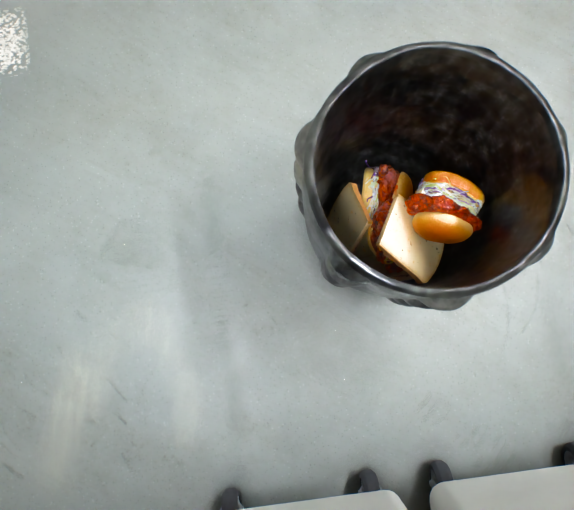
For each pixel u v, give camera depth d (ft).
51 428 3.431
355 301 3.519
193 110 3.652
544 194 2.134
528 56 3.695
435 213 2.605
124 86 3.668
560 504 2.512
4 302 3.514
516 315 3.511
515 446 3.424
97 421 3.436
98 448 3.419
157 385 3.460
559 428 3.436
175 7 3.728
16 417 3.438
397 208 2.789
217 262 3.544
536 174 2.219
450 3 3.734
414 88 2.436
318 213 2.001
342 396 3.455
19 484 3.395
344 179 3.471
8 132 3.633
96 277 3.532
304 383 3.463
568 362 3.480
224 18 3.720
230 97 3.661
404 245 2.769
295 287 3.528
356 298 3.521
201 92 3.665
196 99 3.660
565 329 3.502
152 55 3.692
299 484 3.398
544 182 2.148
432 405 3.450
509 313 3.512
